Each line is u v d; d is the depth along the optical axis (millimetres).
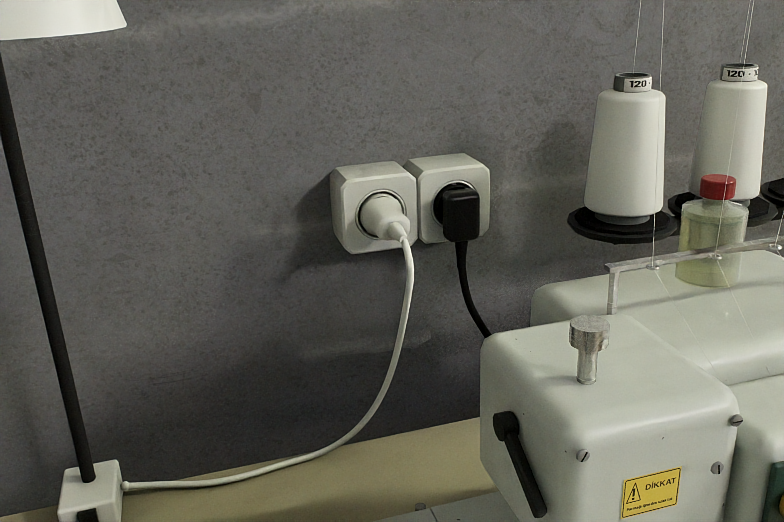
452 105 669
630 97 550
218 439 720
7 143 508
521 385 363
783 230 832
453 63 656
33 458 673
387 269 708
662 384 350
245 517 617
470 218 635
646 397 340
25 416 657
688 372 359
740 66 597
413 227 649
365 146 660
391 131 662
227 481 654
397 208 618
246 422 722
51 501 693
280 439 740
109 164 603
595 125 578
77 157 595
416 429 783
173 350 675
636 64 708
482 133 687
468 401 790
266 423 729
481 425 418
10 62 558
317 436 751
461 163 653
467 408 793
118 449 694
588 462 326
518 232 735
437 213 648
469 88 668
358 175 630
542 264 756
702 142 606
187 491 650
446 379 772
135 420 688
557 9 666
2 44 553
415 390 766
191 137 614
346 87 636
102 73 579
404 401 766
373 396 754
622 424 328
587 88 702
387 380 639
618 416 331
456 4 639
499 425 366
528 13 660
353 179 621
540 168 717
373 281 708
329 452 694
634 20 691
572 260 765
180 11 579
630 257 785
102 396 671
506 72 673
